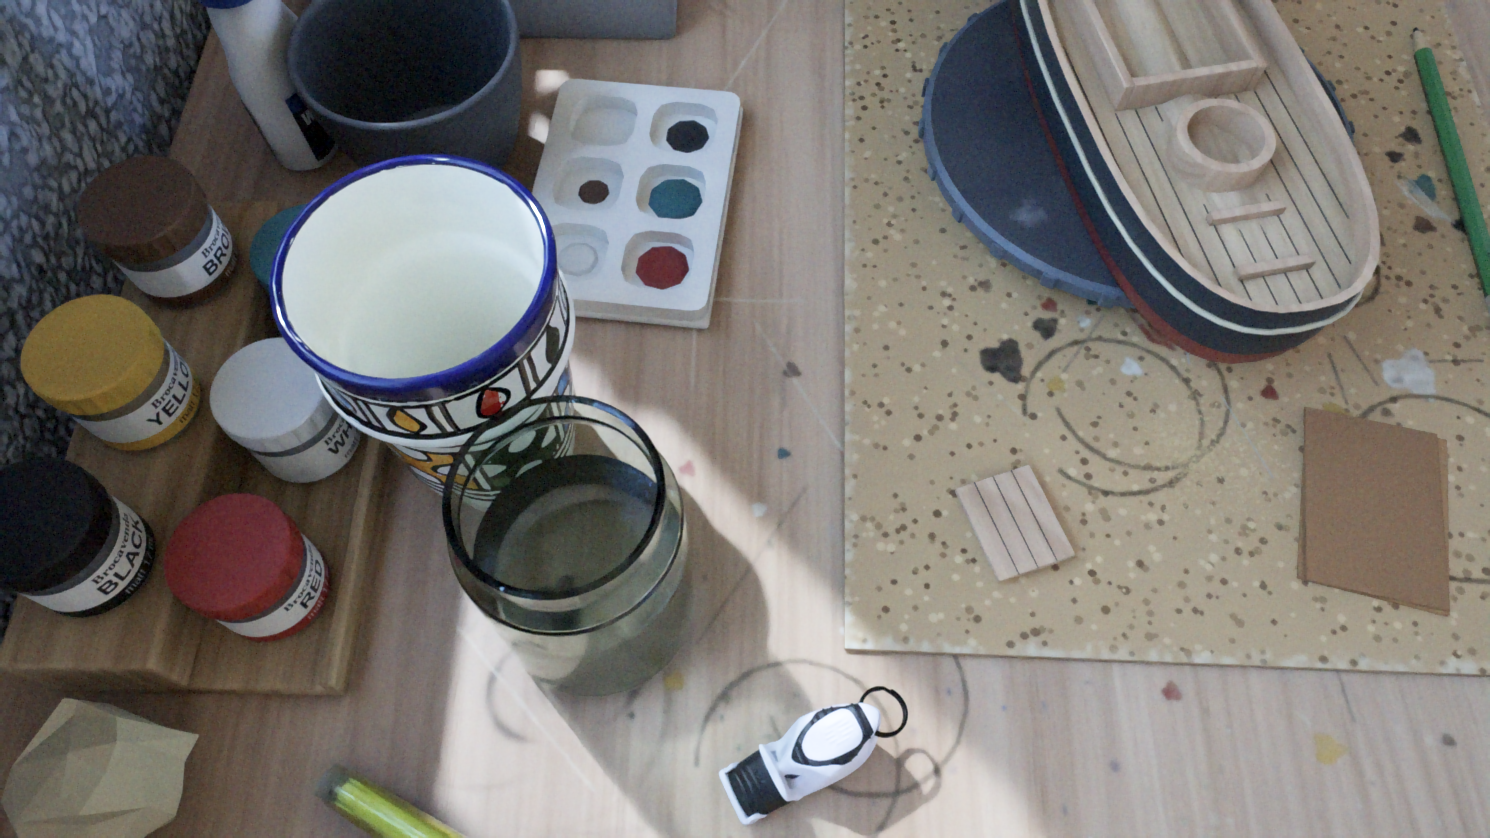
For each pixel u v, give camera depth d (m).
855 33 0.506
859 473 0.401
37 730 0.364
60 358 0.341
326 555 0.383
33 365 0.340
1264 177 0.387
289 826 0.349
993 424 0.410
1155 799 0.350
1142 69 0.411
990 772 0.355
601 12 0.495
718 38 0.509
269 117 0.441
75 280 0.449
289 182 0.472
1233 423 0.410
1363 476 0.396
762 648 0.374
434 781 0.355
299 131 0.451
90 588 0.329
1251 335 0.363
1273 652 0.369
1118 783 0.353
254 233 0.417
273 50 0.423
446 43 0.461
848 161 0.470
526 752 0.359
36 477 0.322
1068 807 0.349
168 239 0.367
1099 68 0.407
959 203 0.430
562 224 0.445
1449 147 0.463
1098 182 0.387
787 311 0.438
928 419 0.412
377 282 0.351
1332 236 0.374
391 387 0.290
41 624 0.346
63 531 0.314
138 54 0.489
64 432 0.442
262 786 0.355
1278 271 0.365
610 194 0.460
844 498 0.397
